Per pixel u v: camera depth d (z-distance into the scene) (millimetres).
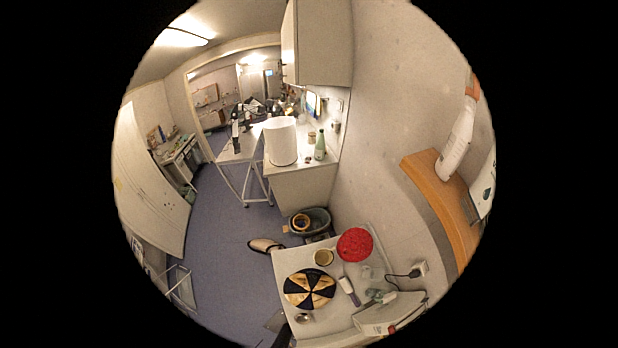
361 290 299
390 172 422
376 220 528
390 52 220
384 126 412
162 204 679
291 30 322
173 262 484
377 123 449
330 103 844
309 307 225
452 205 70
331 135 962
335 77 499
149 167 539
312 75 476
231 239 1139
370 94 433
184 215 1082
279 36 1129
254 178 1990
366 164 591
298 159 953
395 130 358
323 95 929
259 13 451
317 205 1334
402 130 323
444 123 146
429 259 143
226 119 3925
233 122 846
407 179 331
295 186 994
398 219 370
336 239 562
